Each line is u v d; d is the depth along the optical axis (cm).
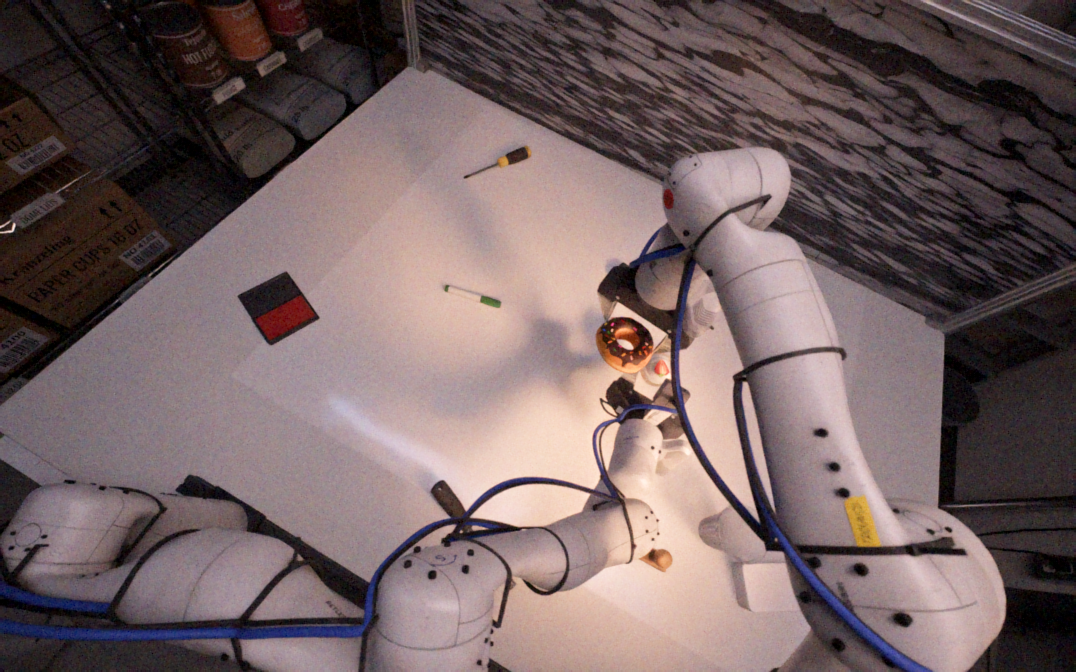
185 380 81.5
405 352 90.3
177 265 91.2
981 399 178.5
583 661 71.8
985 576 24.2
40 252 120.0
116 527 43.7
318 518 75.0
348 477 78.5
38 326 129.1
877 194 97.8
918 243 102.1
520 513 80.2
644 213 117.7
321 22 216.8
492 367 91.8
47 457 72.9
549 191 116.0
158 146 176.6
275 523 73.7
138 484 73.2
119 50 140.0
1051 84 71.2
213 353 84.4
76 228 124.7
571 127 122.5
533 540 40.9
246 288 91.2
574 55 105.5
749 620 78.2
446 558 33.7
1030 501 134.7
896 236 103.3
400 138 116.3
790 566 27.7
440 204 108.6
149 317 85.6
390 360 89.1
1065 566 121.4
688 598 78.2
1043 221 86.9
